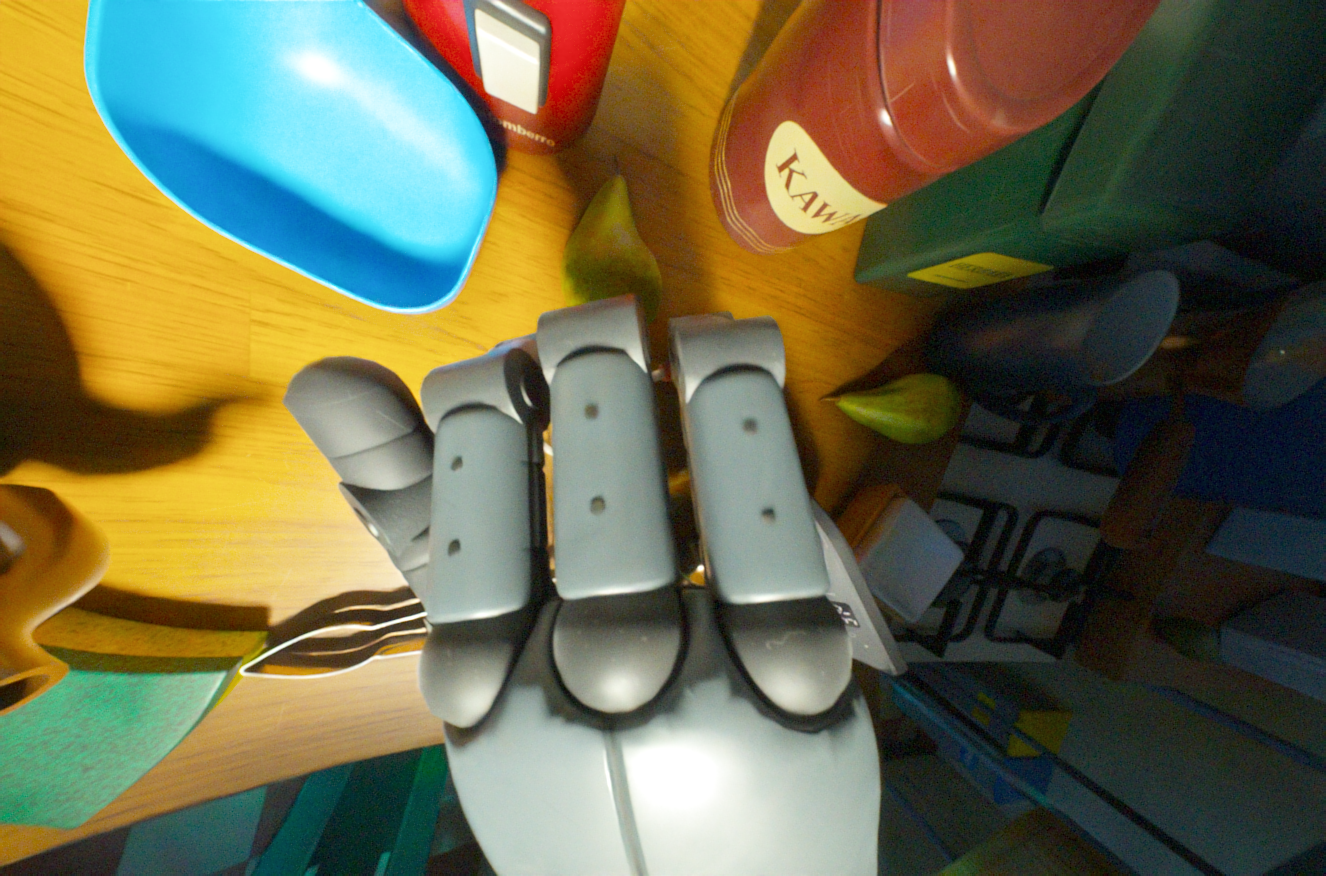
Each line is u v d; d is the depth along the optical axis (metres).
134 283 0.176
